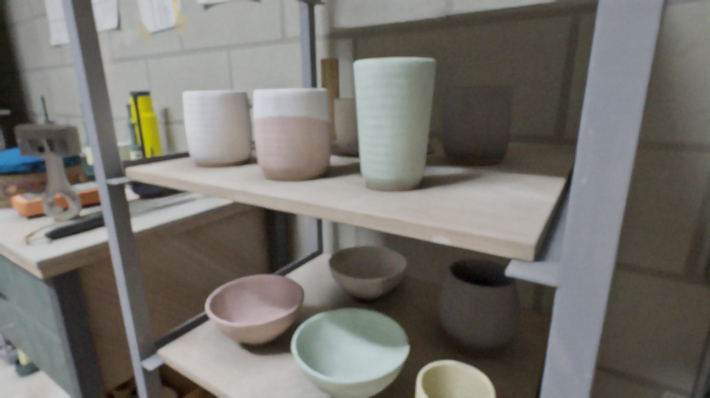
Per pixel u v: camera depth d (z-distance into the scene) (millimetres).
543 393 236
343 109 529
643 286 619
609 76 181
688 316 595
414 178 358
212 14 1016
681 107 543
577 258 207
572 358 221
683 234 575
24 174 787
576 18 587
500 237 248
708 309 579
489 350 535
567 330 219
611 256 198
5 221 721
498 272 581
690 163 552
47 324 657
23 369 1242
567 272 211
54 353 674
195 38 1075
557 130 636
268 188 382
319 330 532
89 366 647
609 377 680
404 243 852
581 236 203
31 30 1640
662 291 606
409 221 283
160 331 791
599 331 209
